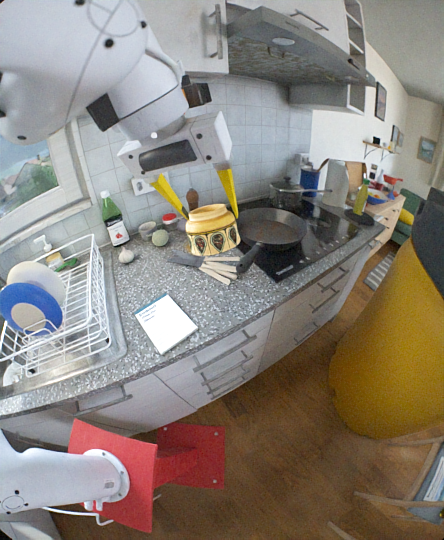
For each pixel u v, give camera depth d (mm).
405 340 475
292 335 892
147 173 217
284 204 885
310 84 604
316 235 714
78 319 450
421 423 352
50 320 344
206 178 829
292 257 613
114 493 145
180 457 499
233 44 284
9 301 252
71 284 562
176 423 893
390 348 550
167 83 114
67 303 494
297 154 985
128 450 237
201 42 237
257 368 919
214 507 484
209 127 152
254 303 487
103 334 419
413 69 589
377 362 614
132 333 423
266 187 1039
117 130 161
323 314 1034
